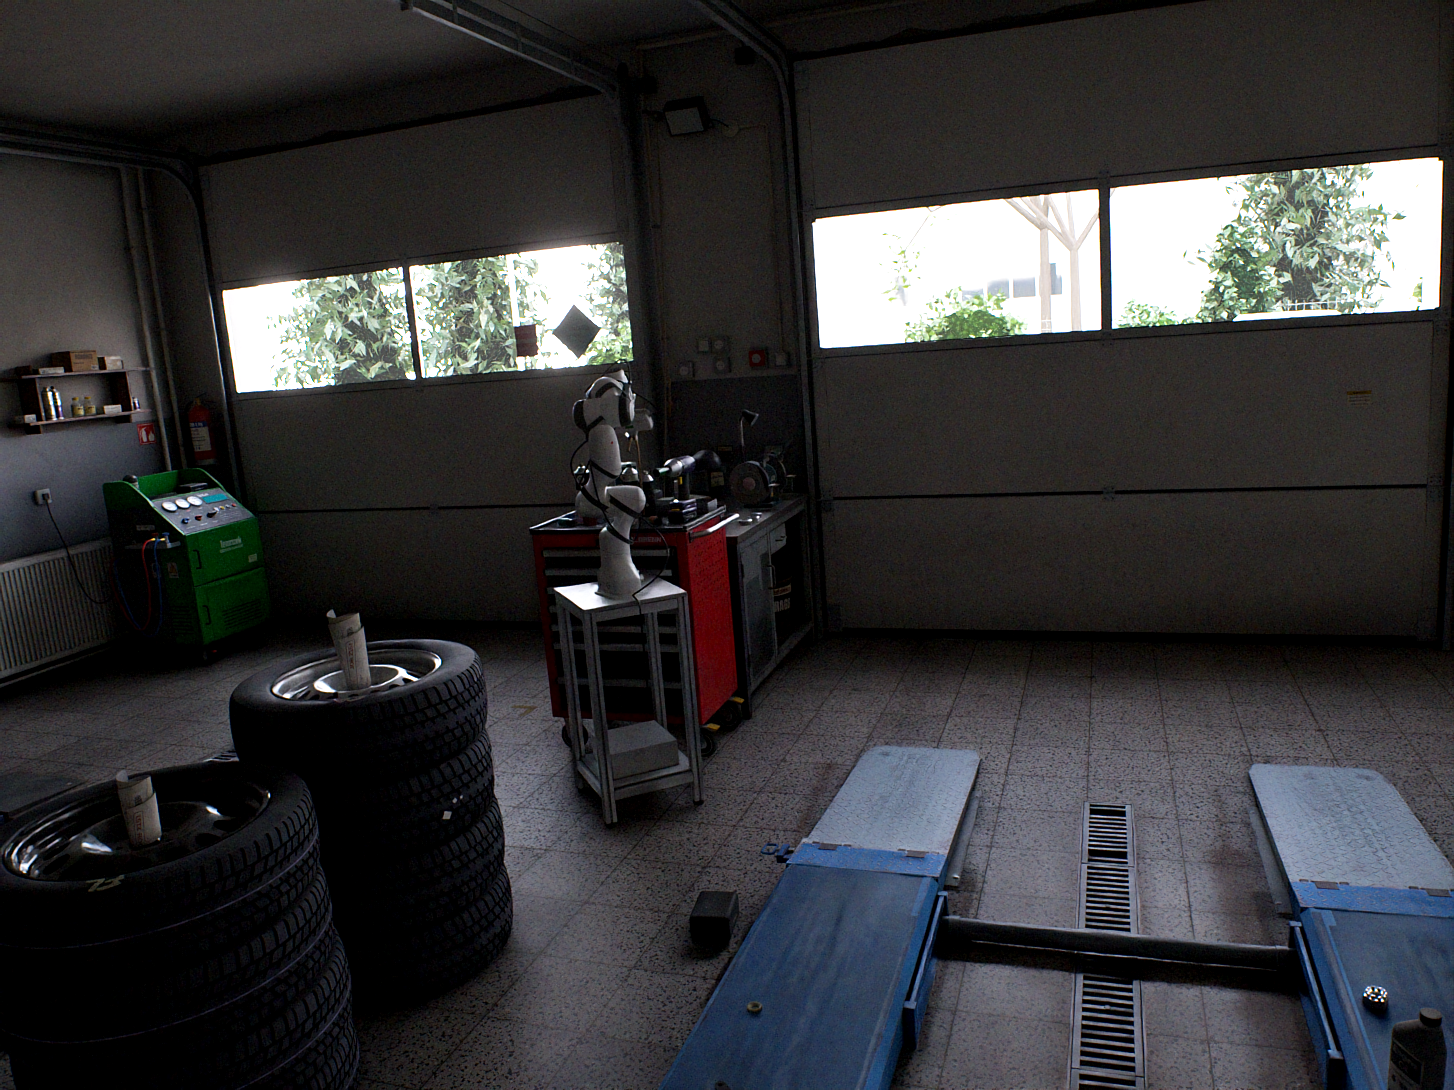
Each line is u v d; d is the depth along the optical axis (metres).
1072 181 5.168
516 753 4.658
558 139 5.992
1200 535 5.304
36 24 4.605
